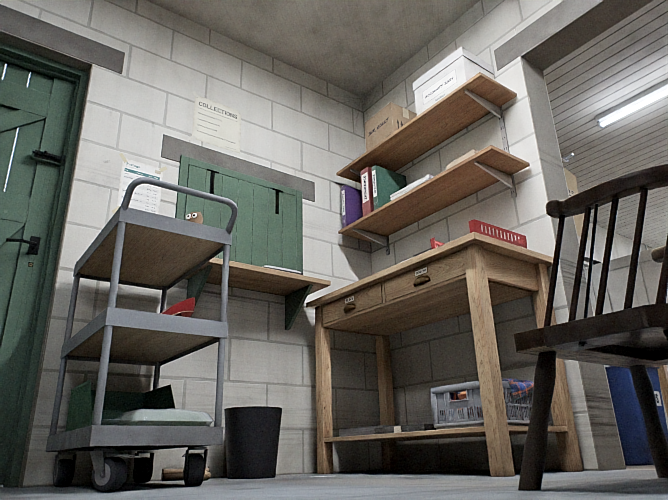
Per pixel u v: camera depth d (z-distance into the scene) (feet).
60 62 9.056
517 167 8.671
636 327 3.503
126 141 9.055
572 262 8.148
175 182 9.365
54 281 7.815
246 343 9.218
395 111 10.660
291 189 10.823
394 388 10.287
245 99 10.909
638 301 17.929
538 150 8.625
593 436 7.046
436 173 10.481
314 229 10.932
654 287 17.621
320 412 9.058
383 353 10.214
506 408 6.724
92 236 8.222
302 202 10.892
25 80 8.936
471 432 6.504
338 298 9.325
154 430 5.474
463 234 9.597
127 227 6.256
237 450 7.668
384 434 7.704
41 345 7.584
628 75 12.116
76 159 8.444
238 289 9.451
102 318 5.668
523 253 7.452
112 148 8.869
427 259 7.572
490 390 6.370
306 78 12.185
